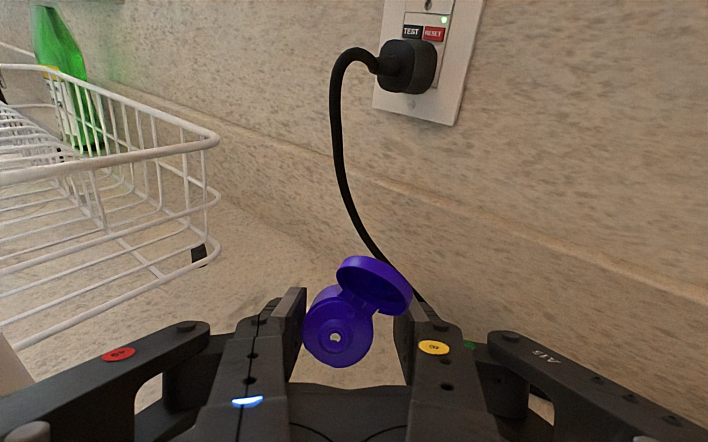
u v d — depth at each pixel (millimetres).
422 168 254
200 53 371
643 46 161
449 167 241
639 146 174
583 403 64
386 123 260
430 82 217
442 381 59
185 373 83
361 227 231
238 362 62
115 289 259
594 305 195
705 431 55
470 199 240
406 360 106
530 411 89
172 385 83
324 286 290
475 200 238
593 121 182
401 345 117
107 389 63
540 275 208
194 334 85
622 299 186
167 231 338
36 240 302
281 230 359
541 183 208
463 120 224
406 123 250
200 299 259
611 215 192
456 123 227
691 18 149
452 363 65
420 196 243
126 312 240
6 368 79
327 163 287
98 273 272
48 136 279
